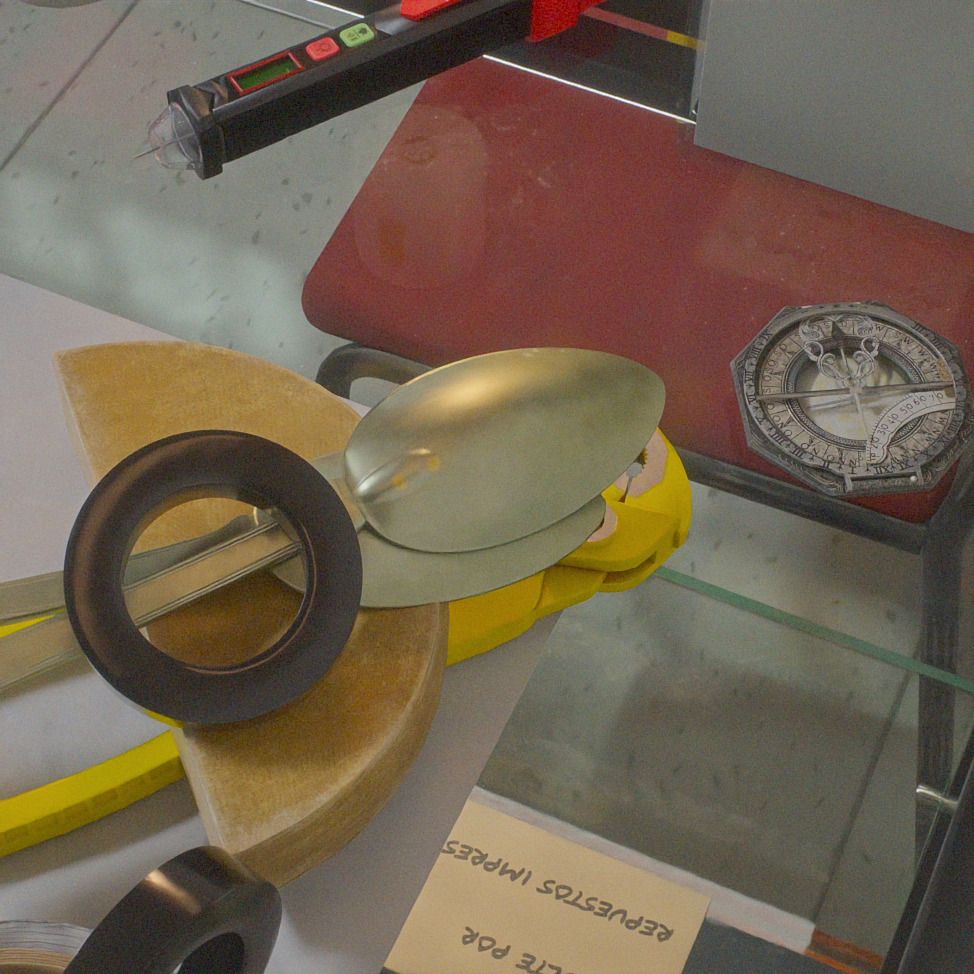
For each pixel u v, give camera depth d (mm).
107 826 485
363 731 456
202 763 450
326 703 458
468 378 486
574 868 811
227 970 439
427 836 484
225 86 596
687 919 799
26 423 553
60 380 504
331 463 486
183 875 410
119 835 483
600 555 510
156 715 443
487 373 487
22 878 477
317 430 498
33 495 539
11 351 567
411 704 460
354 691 460
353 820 458
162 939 399
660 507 522
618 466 492
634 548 511
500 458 475
